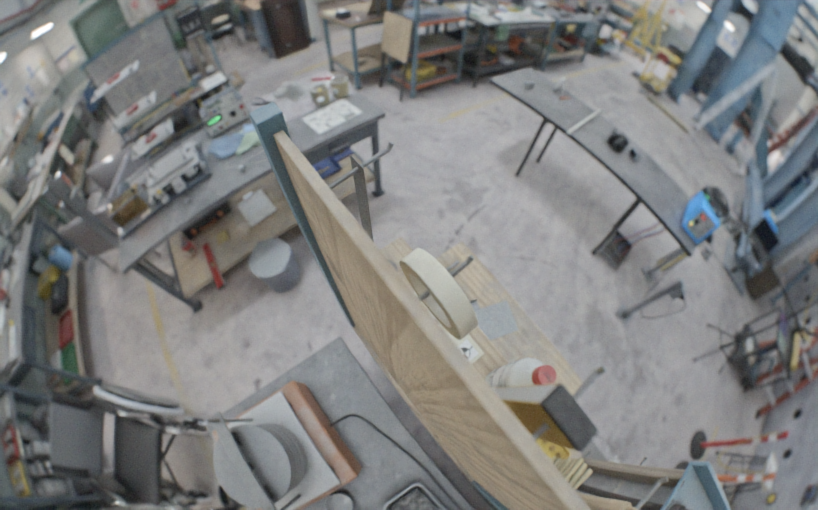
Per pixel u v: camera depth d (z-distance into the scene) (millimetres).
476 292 990
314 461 686
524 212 2203
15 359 727
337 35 3768
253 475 507
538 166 2441
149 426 1003
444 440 676
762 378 1230
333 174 2090
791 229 1173
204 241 1846
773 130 2823
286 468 547
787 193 1356
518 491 240
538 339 915
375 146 1807
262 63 3416
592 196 2311
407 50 2311
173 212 1274
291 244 2062
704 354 1631
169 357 1668
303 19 3170
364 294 326
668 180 1486
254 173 1369
